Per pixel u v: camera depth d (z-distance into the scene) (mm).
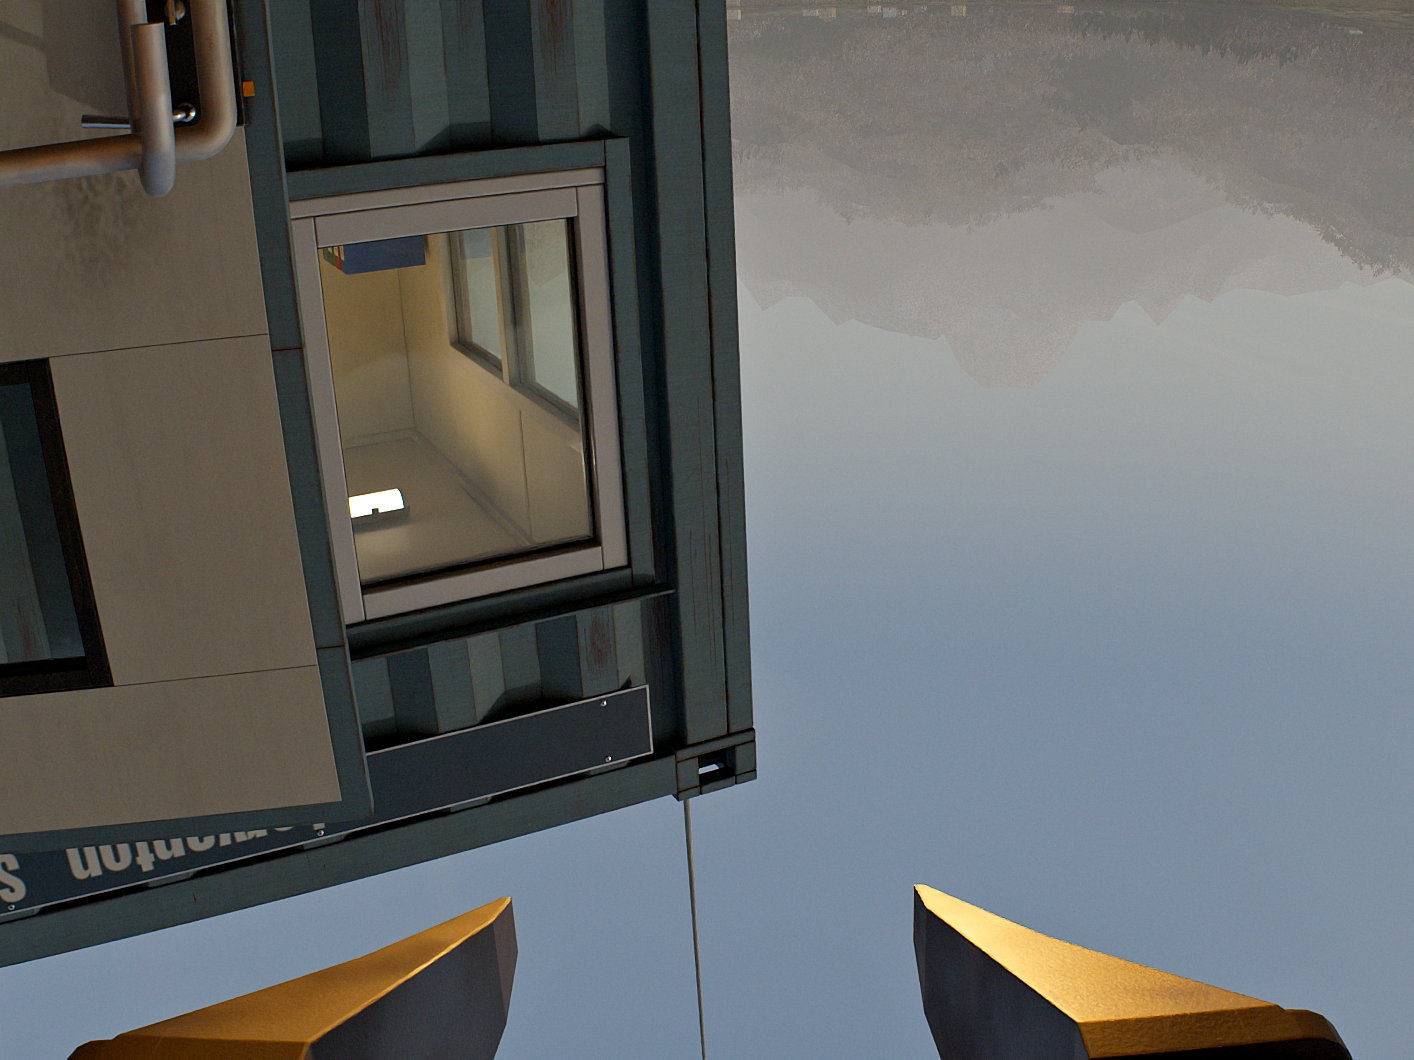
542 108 2266
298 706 1985
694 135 2396
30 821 1957
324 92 2130
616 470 2523
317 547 1916
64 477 1805
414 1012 167
